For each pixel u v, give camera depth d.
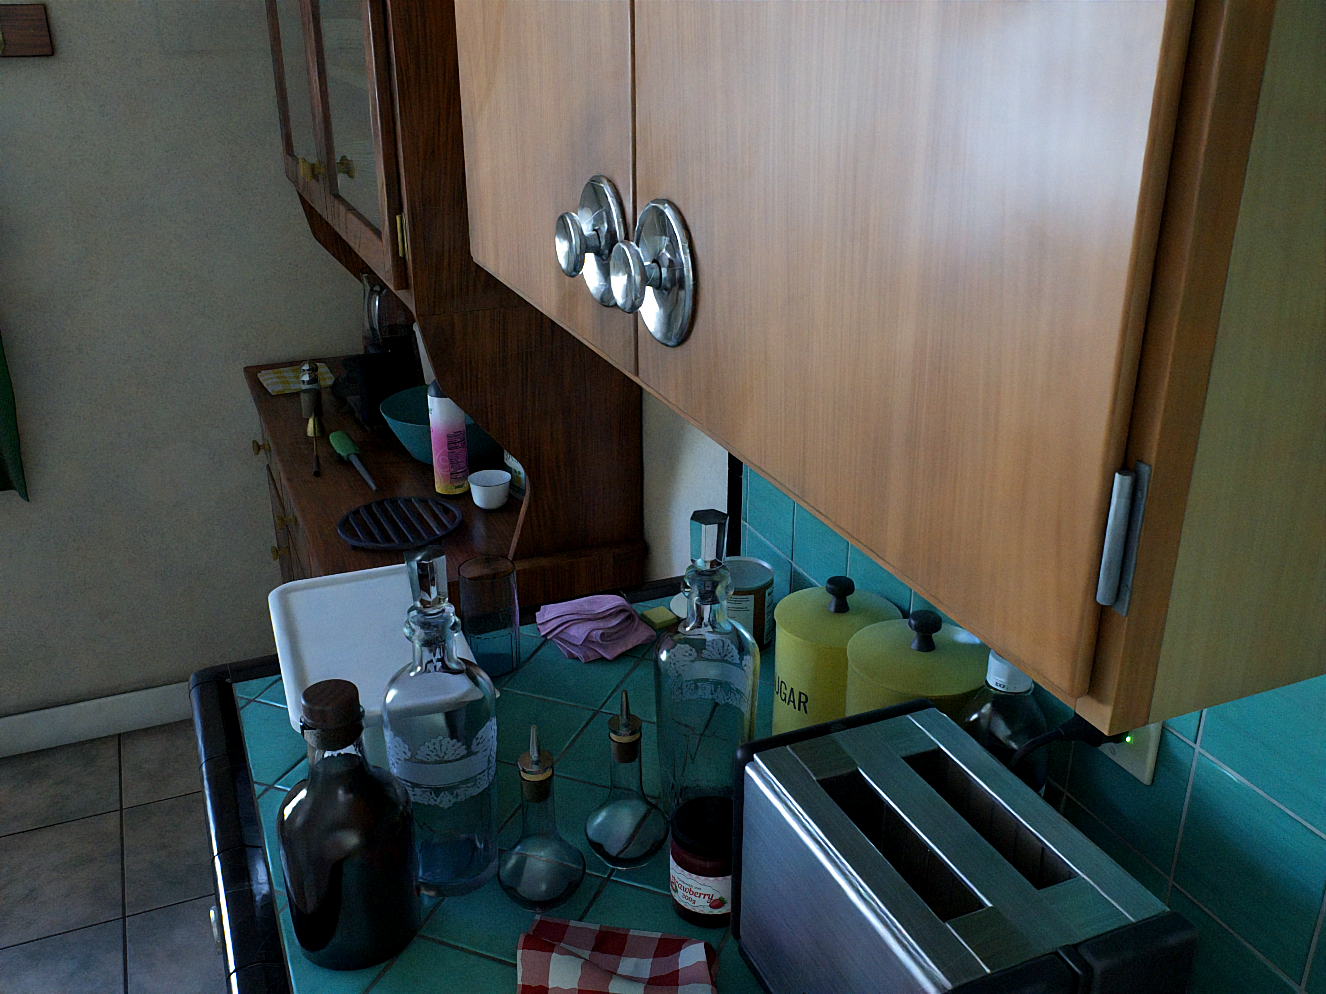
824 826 0.762
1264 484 0.440
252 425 2.679
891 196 0.514
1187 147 0.380
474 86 1.086
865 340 0.550
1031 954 0.662
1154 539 0.427
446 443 1.869
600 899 0.969
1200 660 0.462
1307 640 0.484
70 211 2.389
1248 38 0.365
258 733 1.182
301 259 2.594
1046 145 0.422
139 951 2.168
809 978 0.786
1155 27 0.371
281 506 2.402
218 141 2.449
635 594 1.441
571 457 1.681
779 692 1.128
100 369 2.514
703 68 0.659
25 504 2.550
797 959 0.799
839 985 0.746
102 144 2.369
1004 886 0.712
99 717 2.764
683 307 0.719
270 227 2.546
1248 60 0.368
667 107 0.710
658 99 0.720
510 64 0.977
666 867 1.004
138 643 2.752
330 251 2.516
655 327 0.768
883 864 0.729
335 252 2.520
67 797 2.576
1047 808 0.779
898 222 0.512
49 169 2.349
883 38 0.501
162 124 2.398
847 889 0.718
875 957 0.697
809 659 1.082
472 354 1.572
